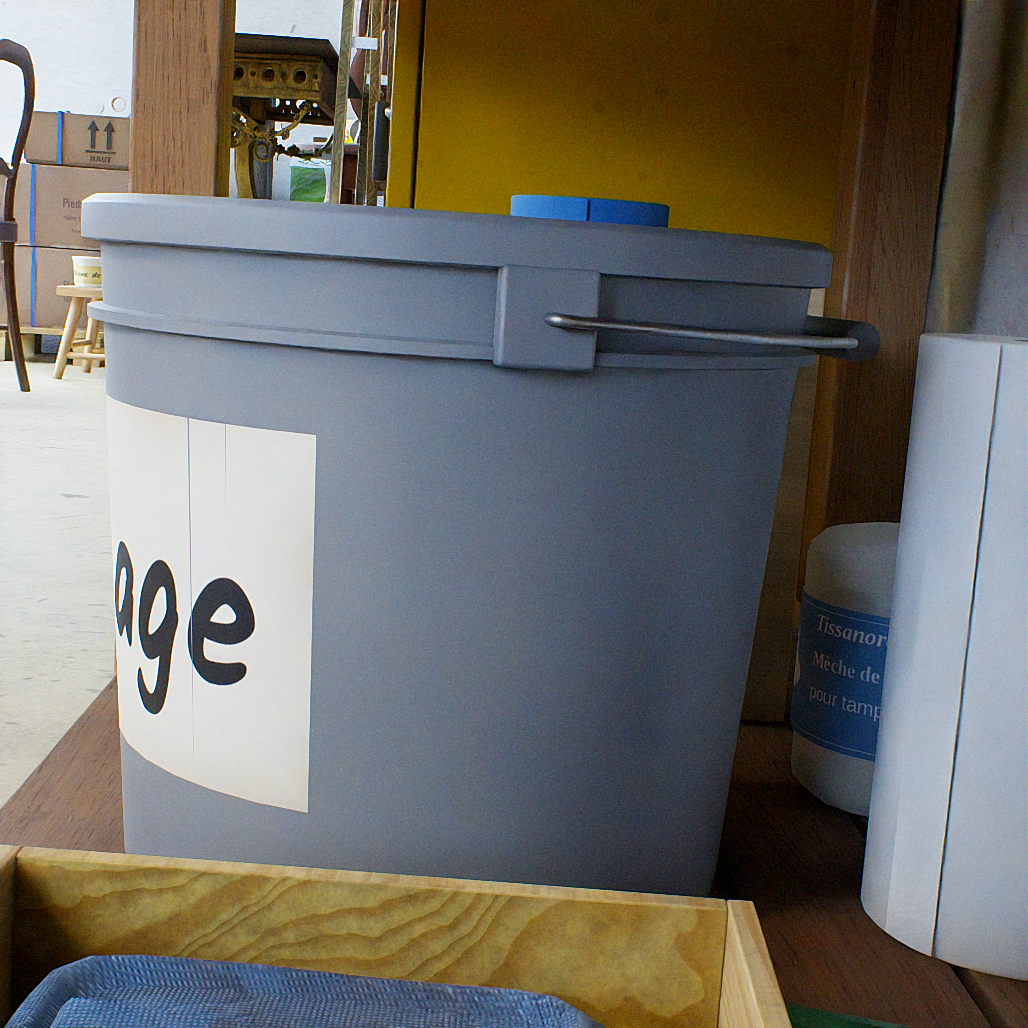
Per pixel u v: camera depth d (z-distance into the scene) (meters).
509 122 1.329
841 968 0.585
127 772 0.613
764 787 0.787
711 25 1.321
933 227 1.196
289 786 0.545
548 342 0.498
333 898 0.456
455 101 1.326
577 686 0.540
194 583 0.550
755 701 0.901
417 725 0.532
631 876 0.574
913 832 0.603
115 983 0.412
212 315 0.526
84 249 5.560
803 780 0.774
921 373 0.606
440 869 0.544
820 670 0.754
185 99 1.168
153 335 0.548
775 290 0.559
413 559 0.519
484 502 0.516
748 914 0.450
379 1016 0.402
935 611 0.591
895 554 0.728
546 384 0.511
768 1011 0.392
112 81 5.714
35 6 5.668
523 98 1.327
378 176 1.839
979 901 0.587
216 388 0.530
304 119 3.891
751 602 0.605
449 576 0.521
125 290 0.562
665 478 0.538
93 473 3.004
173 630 0.562
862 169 1.187
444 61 1.320
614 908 0.454
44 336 5.837
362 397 0.510
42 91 5.714
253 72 3.549
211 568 0.544
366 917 0.457
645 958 0.456
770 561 0.889
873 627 0.730
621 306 0.514
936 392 0.592
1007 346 0.564
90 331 5.076
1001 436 0.568
